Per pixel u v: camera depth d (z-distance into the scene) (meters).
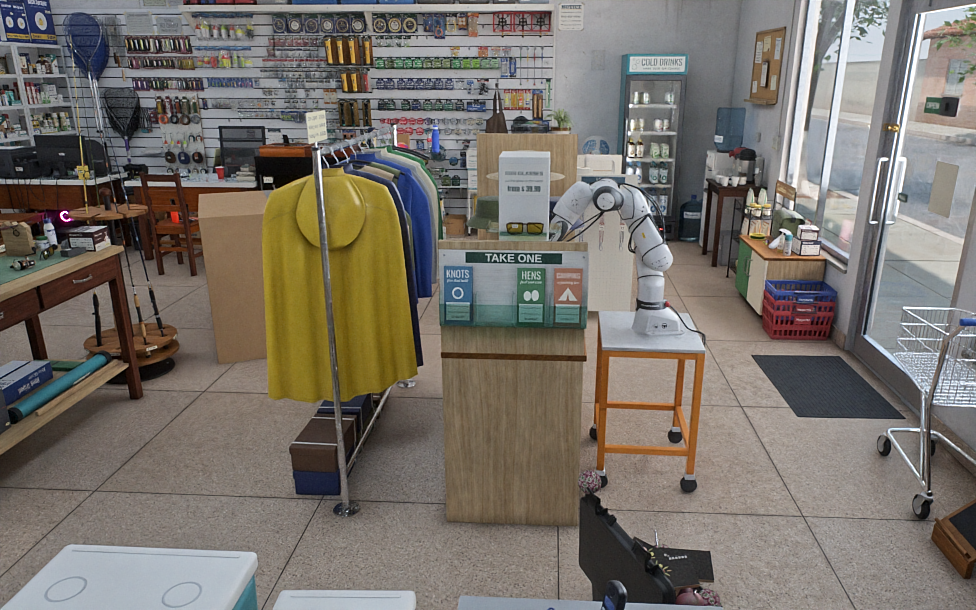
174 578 1.469
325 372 2.804
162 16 7.686
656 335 2.957
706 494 3.017
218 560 1.524
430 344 4.676
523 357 2.580
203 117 8.007
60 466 3.210
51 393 3.330
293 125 7.978
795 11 5.676
